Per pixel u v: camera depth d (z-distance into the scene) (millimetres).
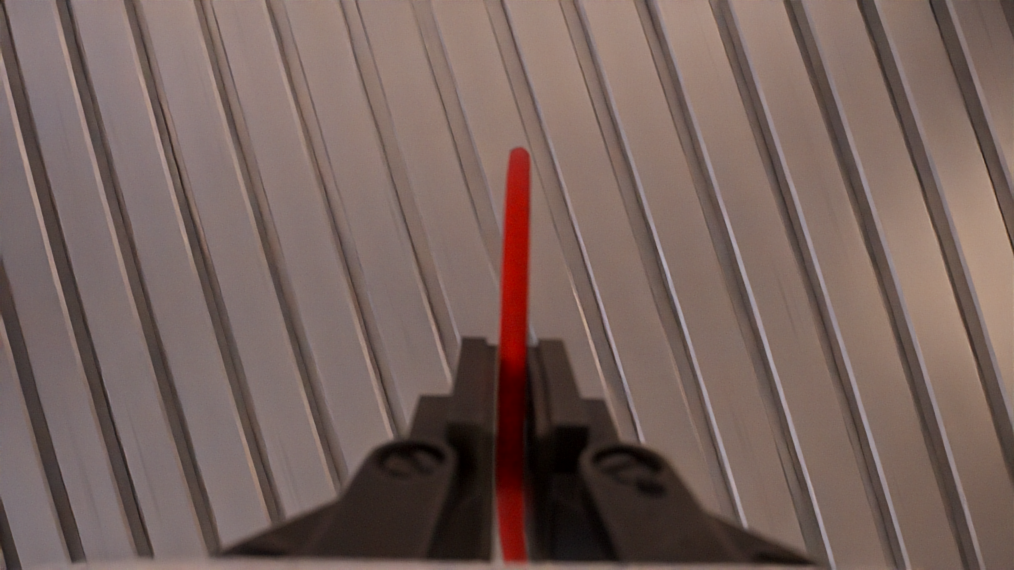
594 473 78
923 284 291
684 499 73
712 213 306
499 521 127
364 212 298
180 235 300
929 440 301
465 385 98
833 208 293
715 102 295
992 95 292
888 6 295
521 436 120
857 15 295
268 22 302
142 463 297
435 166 298
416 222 309
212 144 301
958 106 293
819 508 289
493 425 89
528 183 135
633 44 297
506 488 122
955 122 292
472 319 295
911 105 294
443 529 73
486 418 90
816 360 291
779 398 294
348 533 65
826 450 290
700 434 303
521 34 298
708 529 67
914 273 291
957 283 299
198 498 303
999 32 293
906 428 289
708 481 291
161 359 309
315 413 302
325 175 311
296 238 298
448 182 297
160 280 300
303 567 50
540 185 296
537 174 297
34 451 299
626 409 305
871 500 301
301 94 312
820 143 294
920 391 297
